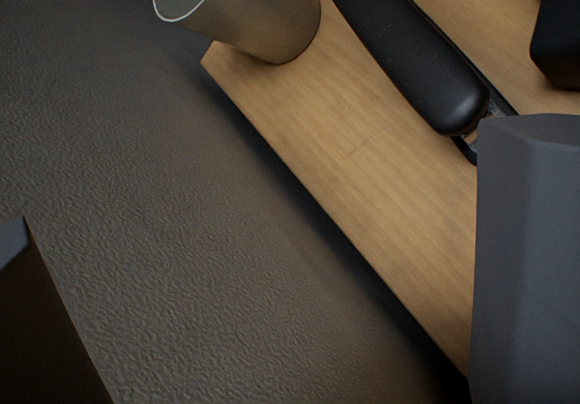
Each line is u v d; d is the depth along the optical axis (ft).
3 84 0.746
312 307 0.808
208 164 1.007
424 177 0.941
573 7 0.619
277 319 0.719
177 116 1.111
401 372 0.810
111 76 1.058
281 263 0.864
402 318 0.988
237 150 1.174
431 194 0.928
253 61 1.289
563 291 0.165
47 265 0.518
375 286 1.034
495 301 0.238
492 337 0.249
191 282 0.664
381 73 1.033
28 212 0.563
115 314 0.529
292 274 0.857
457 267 0.876
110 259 0.596
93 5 1.410
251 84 1.281
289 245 0.940
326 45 1.139
